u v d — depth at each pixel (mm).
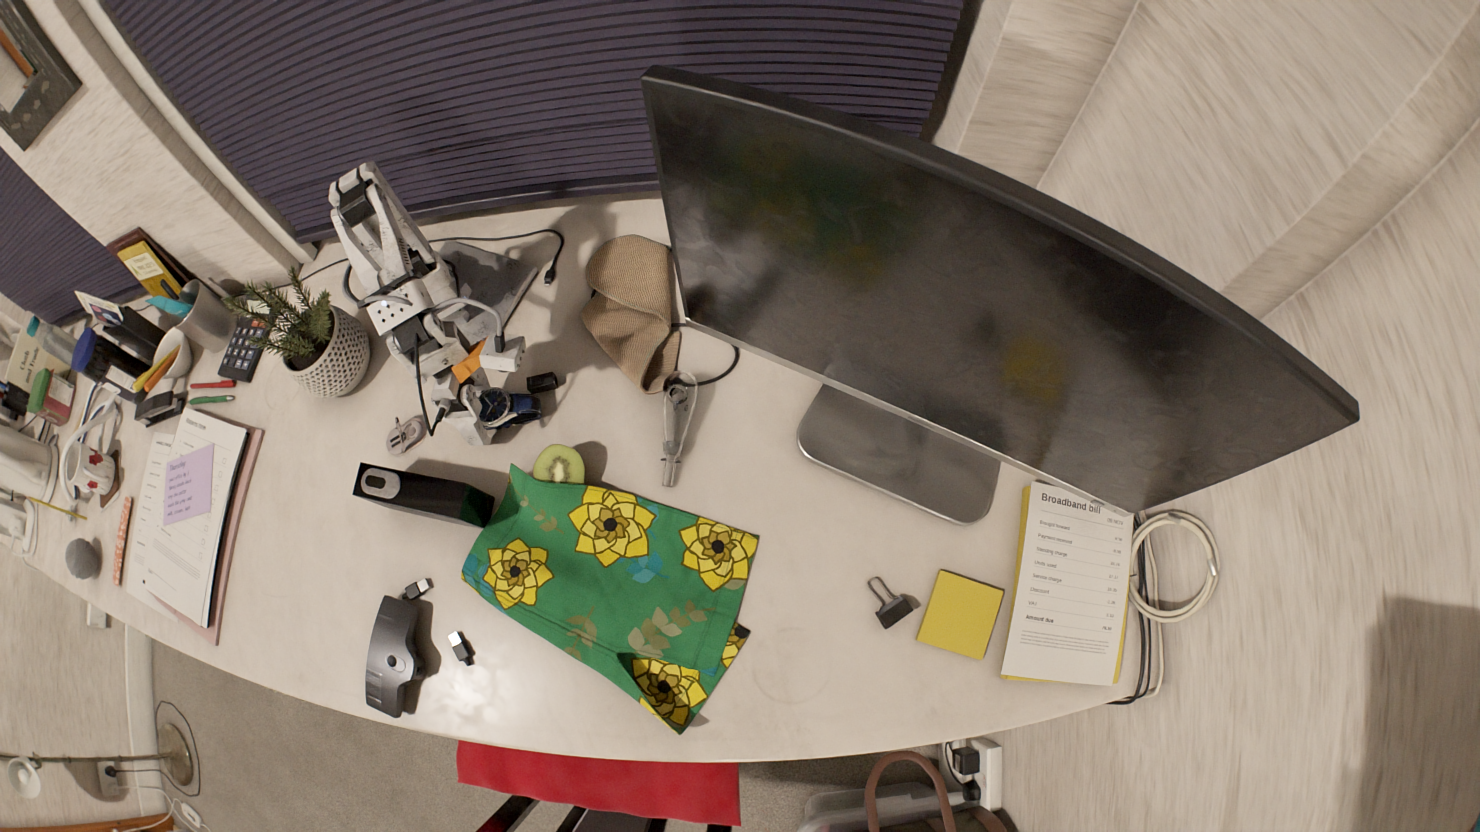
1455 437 137
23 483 421
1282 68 194
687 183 353
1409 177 146
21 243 357
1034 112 475
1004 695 467
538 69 458
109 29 192
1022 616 482
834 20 428
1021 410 411
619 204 694
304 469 556
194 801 892
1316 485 283
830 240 343
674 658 482
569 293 642
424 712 457
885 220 303
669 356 605
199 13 257
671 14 418
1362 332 230
